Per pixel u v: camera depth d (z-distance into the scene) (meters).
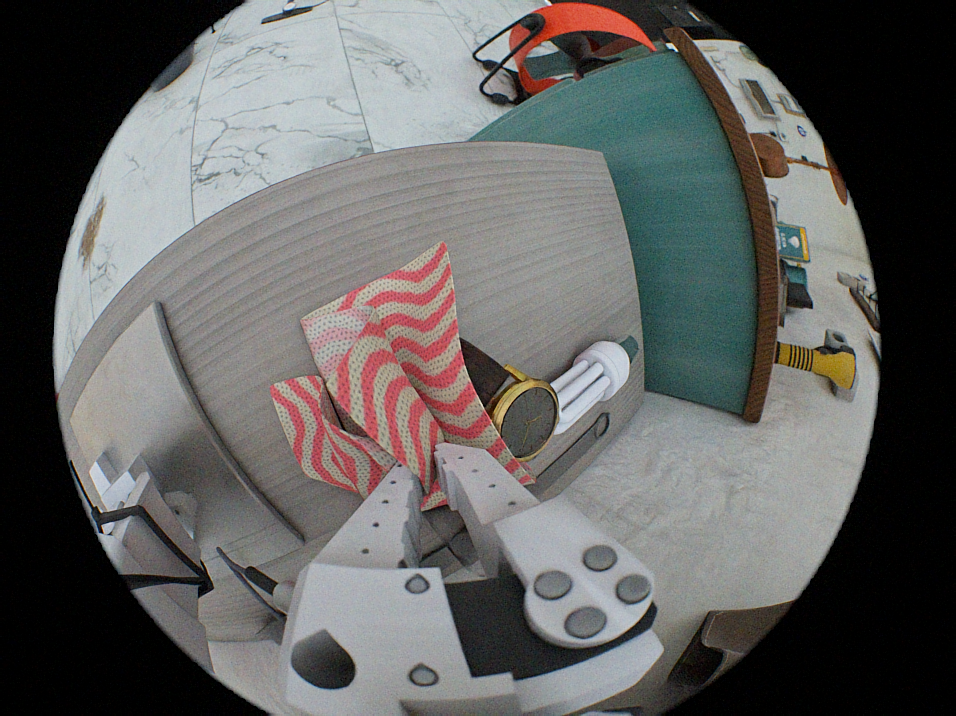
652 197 0.230
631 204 0.258
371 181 0.125
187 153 0.334
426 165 0.139
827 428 0.084
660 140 0.179
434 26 0.607
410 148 0.131
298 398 0.124
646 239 0.265
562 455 0.237
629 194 0.252
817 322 0.212
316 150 0.600
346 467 0.103
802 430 0.126
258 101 0.419
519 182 0.173
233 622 0.080
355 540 0.054
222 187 0.468
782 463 0.125
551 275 0.199
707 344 0.245
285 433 0.121
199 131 0.327
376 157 0.123
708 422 0.249
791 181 0.479
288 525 0.120
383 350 0.103
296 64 0.423
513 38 0.529
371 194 0.127
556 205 0.193
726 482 0.167
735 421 0.222
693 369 0.274
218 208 0.481
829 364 0.089
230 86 0.309
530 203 0.180
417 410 0.107
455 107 0.787
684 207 0.203
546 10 0.328
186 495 0.075
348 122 0.622
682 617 0.078
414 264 0.132
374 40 0.526
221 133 0.391
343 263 0.127
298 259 0.115
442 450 0.099
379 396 0.089
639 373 0.302
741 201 0.138
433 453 0.102
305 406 0.126
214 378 0.098
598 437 0.262
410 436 0.093
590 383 0.204
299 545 0.118
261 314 0.109
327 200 0.116
